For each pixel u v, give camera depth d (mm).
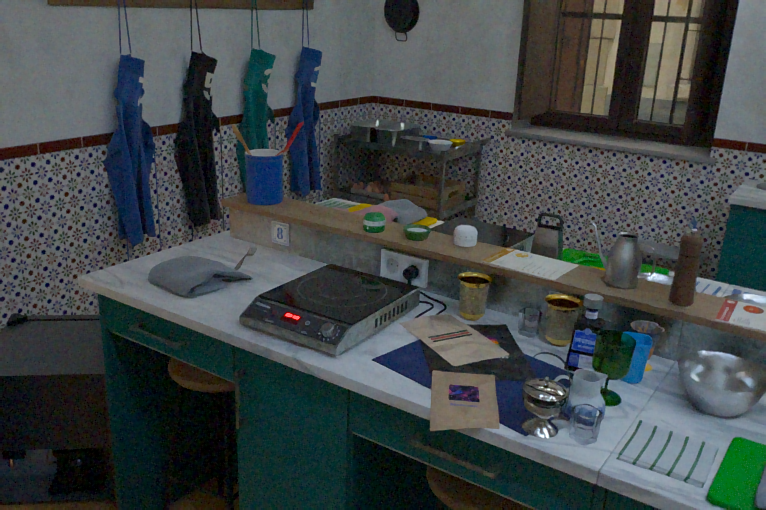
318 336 1732
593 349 1651
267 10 3913
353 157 4828
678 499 1264
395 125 4561
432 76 4575
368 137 4440
